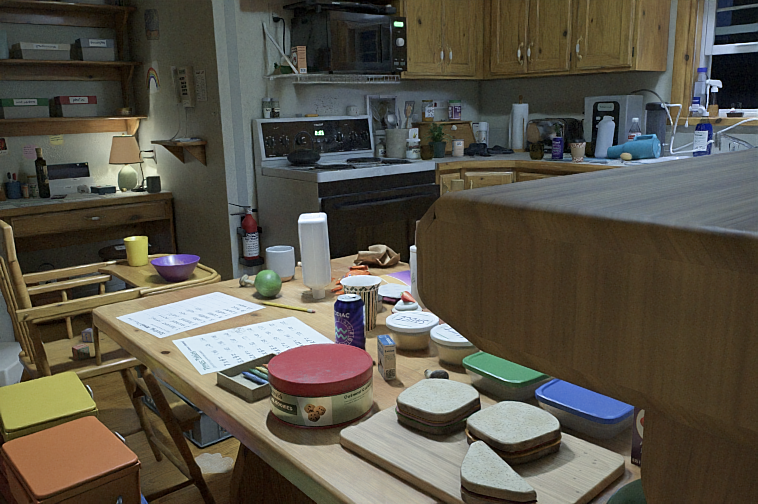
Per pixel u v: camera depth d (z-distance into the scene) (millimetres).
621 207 66
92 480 1069
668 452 82
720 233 55
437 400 966
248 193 3503
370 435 936
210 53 3316
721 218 59
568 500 774
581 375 66
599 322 63
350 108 3781
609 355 63
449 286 79
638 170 99
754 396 53
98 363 1754
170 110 3825
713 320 54
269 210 3444
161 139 4003
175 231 4065
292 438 965
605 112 3598
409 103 3878
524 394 1092
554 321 67
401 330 1270
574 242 64
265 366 1211
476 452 822
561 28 3568
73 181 4014
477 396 976
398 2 3577
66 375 1478
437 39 3756
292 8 3388
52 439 1191
